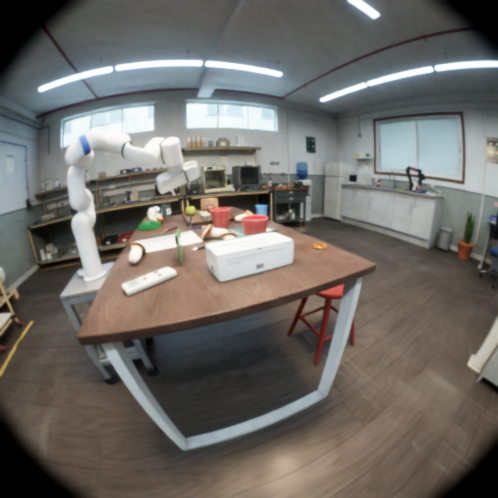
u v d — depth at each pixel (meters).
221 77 2.727
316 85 3.017
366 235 3.515
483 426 0.293
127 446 0.494
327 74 2.526
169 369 0.991
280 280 0.505
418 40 1.022
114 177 2.859
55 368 0.758
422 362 0.865
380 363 0.952
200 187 3.839
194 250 0.734
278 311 1.552
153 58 1.773
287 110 4.017
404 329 1.179
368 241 3.168
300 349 1.158
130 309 0.378
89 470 0.297
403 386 0.758
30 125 1.648
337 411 0.723
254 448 0.584
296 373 0.983
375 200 3.600
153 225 1.093
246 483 0.426
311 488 0.384
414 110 2.636
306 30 1.448
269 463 0.513
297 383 0.918
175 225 1.171
